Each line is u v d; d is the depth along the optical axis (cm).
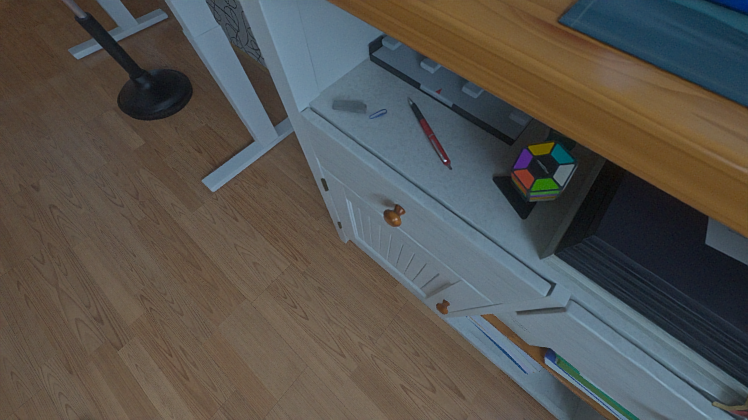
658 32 11.8
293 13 29.2
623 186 25.7
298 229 107.6
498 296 37.6
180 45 153.3
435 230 35.9
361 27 39.0
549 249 29.7
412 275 70.1
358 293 97.8
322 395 84.1
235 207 110.9
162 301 94.3
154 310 93.0
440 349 90.8
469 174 35.0
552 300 29.1
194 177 116.3
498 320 58.5
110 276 97.4
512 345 68.9
